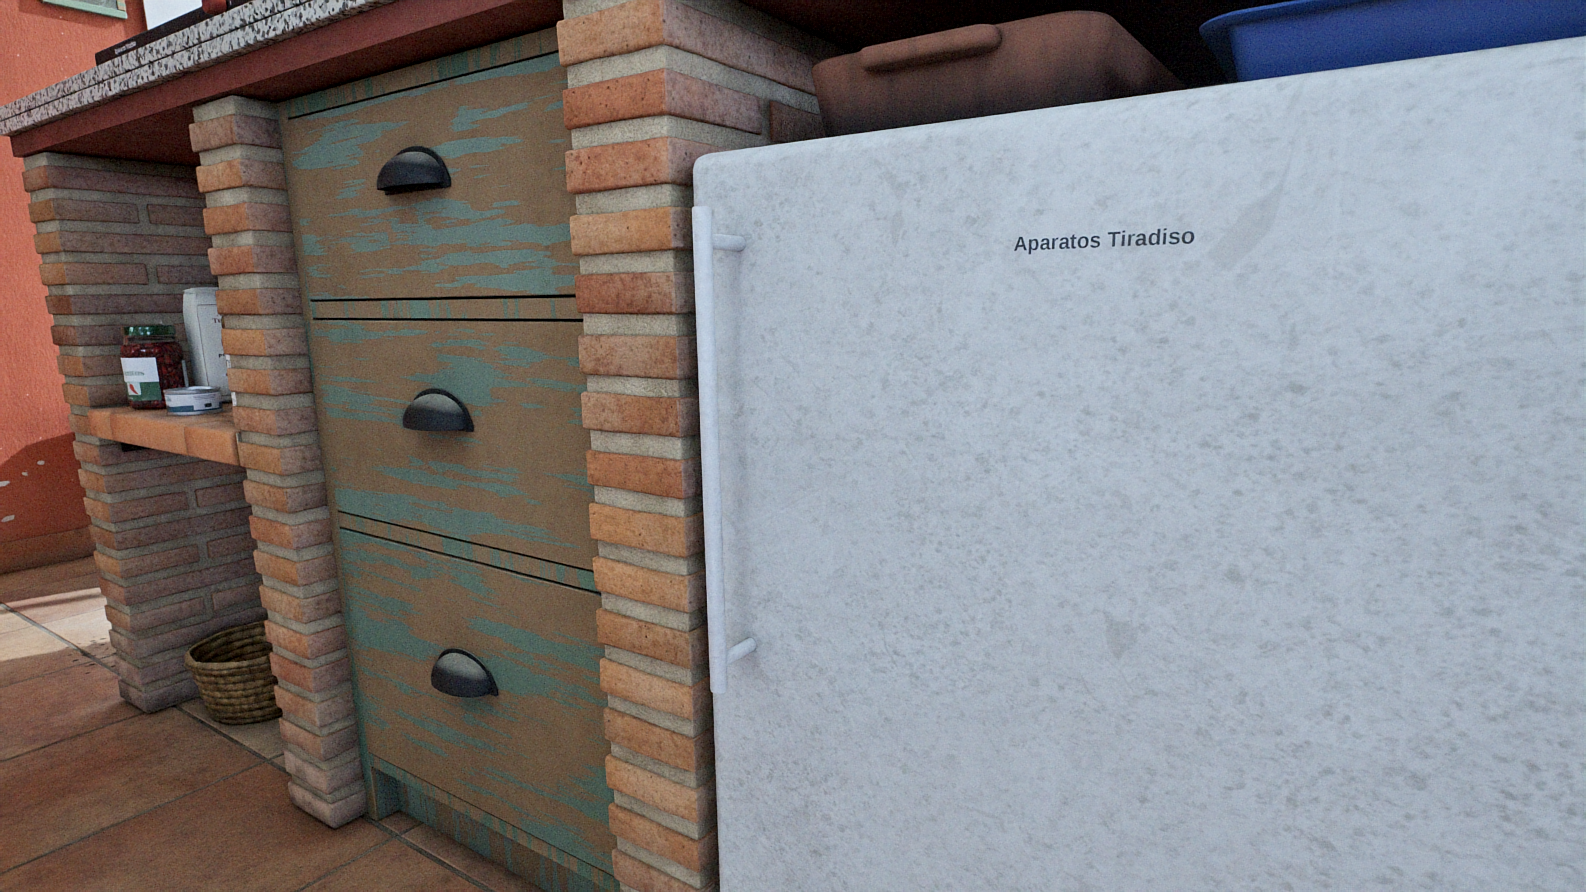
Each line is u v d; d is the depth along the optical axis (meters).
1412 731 0.393
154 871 0.981
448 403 0.813
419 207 0.798
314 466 0.984
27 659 1.577
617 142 0.600
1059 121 0.432
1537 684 0.364
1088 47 0.494
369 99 0.822
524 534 0.797
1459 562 0.372
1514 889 0.381
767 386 0.562
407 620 0.940
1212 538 0.426
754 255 0.550
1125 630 0.458
